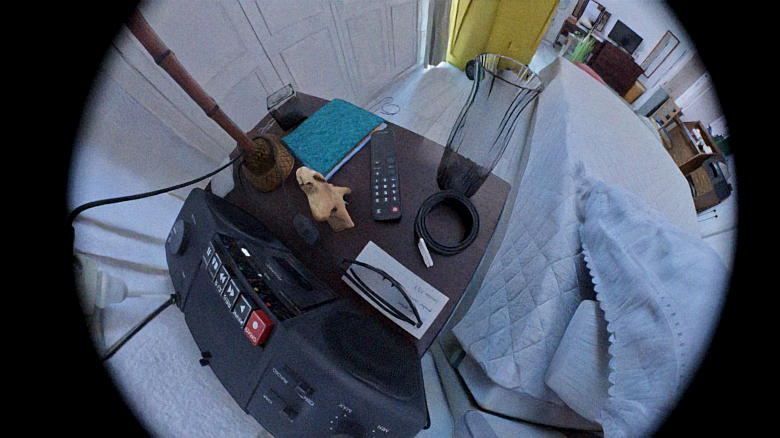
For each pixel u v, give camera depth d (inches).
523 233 17.91
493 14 27.64
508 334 10.31
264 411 2.44
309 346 3.60
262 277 5.01
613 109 19.64
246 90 17.94
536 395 6.70
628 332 3.10
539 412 6.31
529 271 12.89
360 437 2.18
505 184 11.40
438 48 46.28
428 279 9.47
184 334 3.55
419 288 9.04
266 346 3.30
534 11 25.26
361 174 11.98
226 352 3.10
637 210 6.43
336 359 3.66
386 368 4.36
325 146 12.51
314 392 2.91
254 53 15.13
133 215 3.83
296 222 10.15
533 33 33.22
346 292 9.31
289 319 4.01
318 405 2.76
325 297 7.22
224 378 2.70
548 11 24.39
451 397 11.07
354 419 2.65
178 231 4.14
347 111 13.90
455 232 10.35
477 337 13.68
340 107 14.20
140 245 3.67
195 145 14.58
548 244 12.14
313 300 6.12
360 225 10.70
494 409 7.17
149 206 5.69
